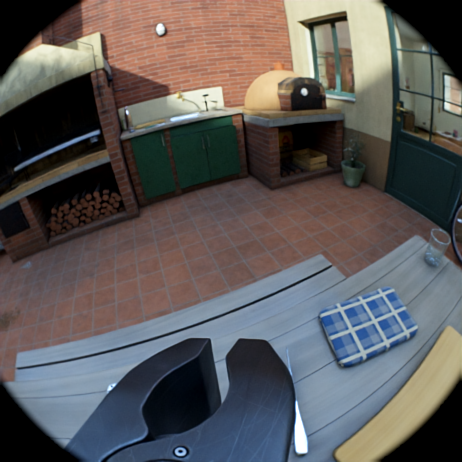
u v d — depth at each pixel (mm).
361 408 307
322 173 2889
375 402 307
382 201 2273
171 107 2820
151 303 1562
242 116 2779
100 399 370
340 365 397
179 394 91
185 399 94
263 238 2014
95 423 52
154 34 2206
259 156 2735
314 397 353
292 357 436
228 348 475
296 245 1886
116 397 67
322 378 383
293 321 510
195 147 2644
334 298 541
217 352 469
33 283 1813
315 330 479
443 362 296
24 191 1890
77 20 1661
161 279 1750
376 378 348
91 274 1867
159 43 2302
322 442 272
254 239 2018
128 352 783
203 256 1917
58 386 379
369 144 2388
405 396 278
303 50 2710
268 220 2224
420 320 421
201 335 835
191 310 938
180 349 111
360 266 1588
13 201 1867
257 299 950
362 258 1650
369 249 1715
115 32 1995
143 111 2712
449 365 283
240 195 2699
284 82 2247
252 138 2742
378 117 2096
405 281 530
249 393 71
